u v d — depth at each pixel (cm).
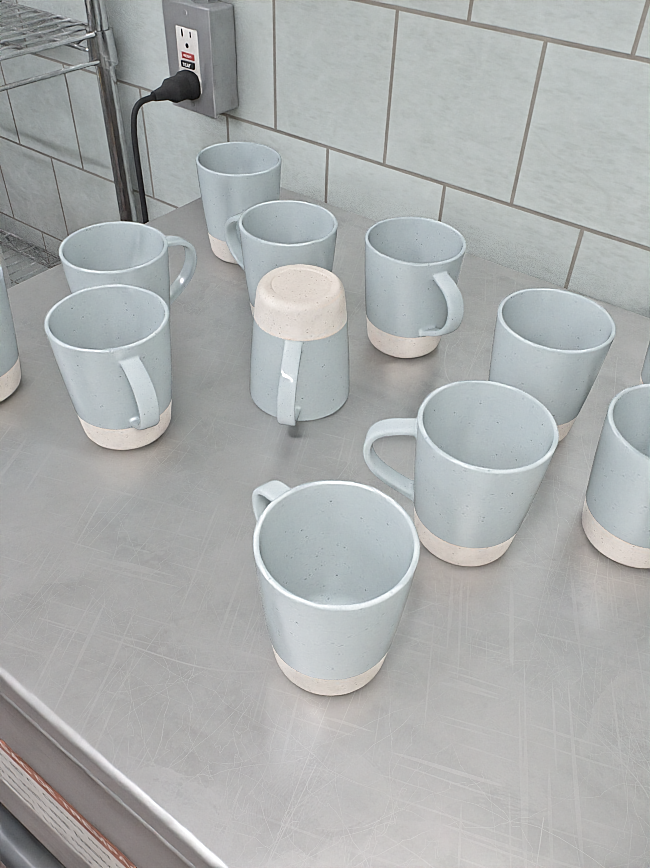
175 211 79.8
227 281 69.5
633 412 45.5
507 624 42.6
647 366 54.9
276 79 84.2
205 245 74.5
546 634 42.2
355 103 79.8
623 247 70.8
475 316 66.6
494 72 69.2
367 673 37.6
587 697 39.4
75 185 118.0
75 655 40.1
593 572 45.7
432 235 60.3
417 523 45.8
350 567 40.8
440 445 46.2
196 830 33.8
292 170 89.9
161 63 93.3
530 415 43.5
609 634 42.4
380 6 72.4
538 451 43.2
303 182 89.9
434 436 45.3
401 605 34.5
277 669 40.0
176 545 46.0
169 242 57.3
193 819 34.1
